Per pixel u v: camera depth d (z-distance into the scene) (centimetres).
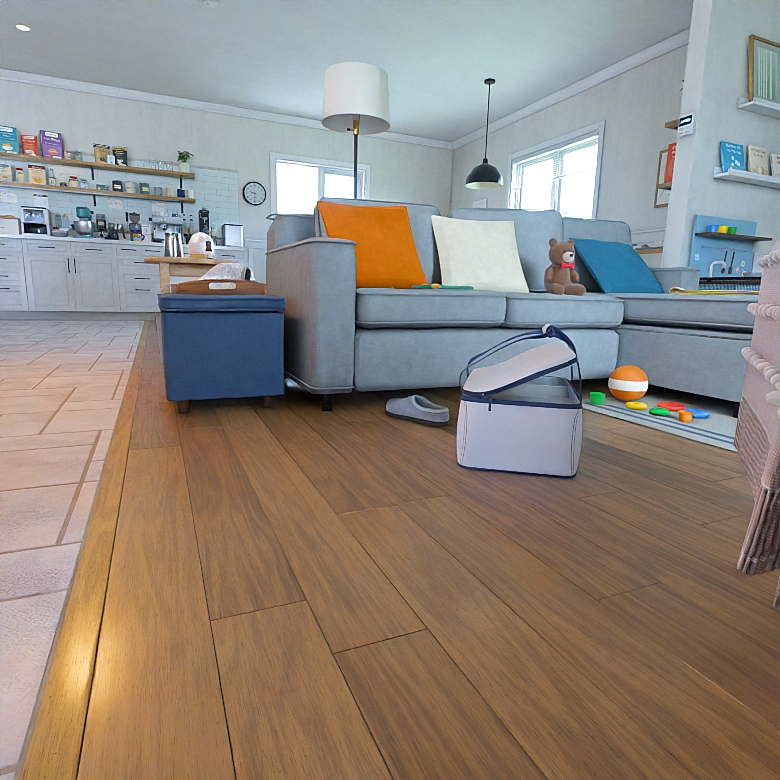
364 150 756.9
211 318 172.7
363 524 97.0
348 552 86.5
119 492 108.7
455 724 52.5
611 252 266.9
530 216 257.8
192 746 49.2
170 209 668.7
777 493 45.9
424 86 590.4
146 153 647.9
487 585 77.8
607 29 453.7
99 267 598.3
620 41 474.3
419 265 221.9
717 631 68.5
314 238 172.3
